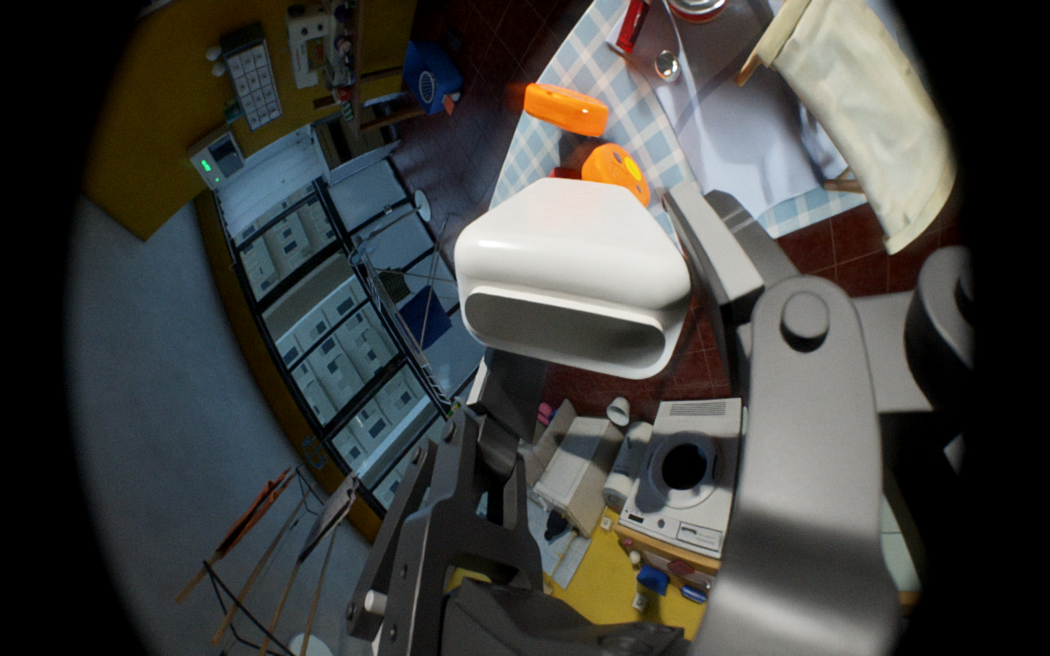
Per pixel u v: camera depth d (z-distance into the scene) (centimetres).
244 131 75.7
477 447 5.5
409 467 6.5
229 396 98.1
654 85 21.6
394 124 206.4
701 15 12.2
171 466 33.4
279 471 117.9
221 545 30.5
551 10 76.0
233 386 107.5
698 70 17.2
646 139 26.4
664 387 148.7
